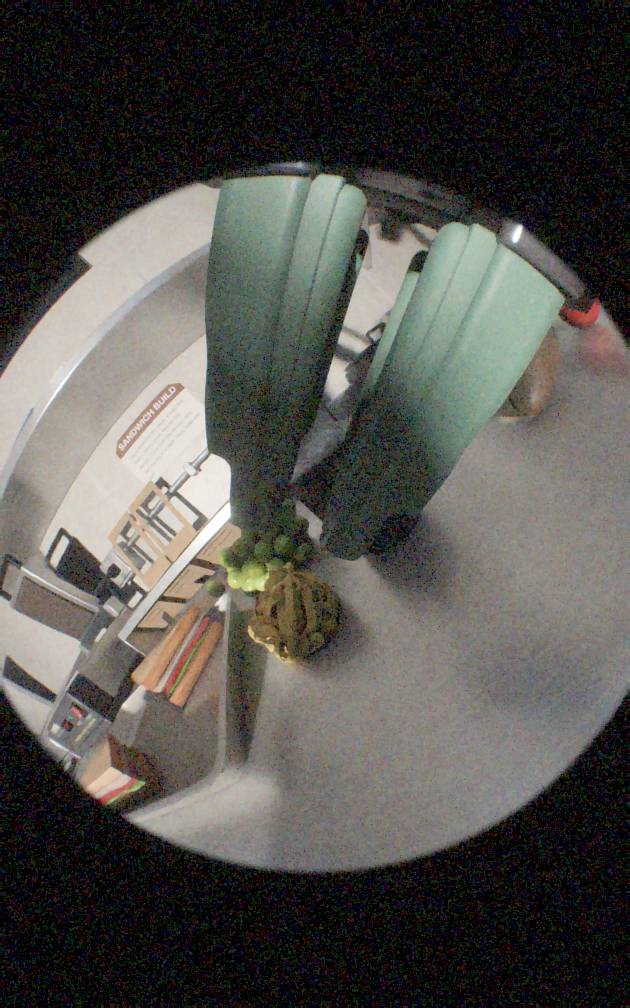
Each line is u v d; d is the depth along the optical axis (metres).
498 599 0.086
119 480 0.629
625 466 0.061
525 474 0.117
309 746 0.092
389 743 0.072
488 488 0.136
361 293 0.681
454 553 0.124
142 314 0.346
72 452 0.486
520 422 0.149
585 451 0.087
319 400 0.056
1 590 0.332
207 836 0.061
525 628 0.069
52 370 0.473
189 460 0.676
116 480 0.626
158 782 0.112
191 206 0.425
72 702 0.256
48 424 0.335
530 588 0.077
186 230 0.465
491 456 0.153
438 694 0.076
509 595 0.083
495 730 0.051
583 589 0.058
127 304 0.303
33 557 0.538
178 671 0.207
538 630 0.064
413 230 0.643
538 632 0.063
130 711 0.267
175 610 0.526
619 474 0.063
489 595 0.091
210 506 0.718
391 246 0.650
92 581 0.654
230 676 0.161
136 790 0.097
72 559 0.621
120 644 0.461
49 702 0.570
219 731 0.103
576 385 0.114
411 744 0.066
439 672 0.083
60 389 0.306
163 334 0.459
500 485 0.129
